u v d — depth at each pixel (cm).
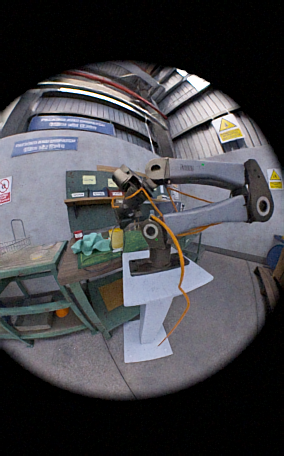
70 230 82.1
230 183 8.1
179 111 107.3
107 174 93.6
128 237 68.4
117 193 78.6
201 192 152.2
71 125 86.4
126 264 26.5
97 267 30.4
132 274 20.2
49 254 42.2
